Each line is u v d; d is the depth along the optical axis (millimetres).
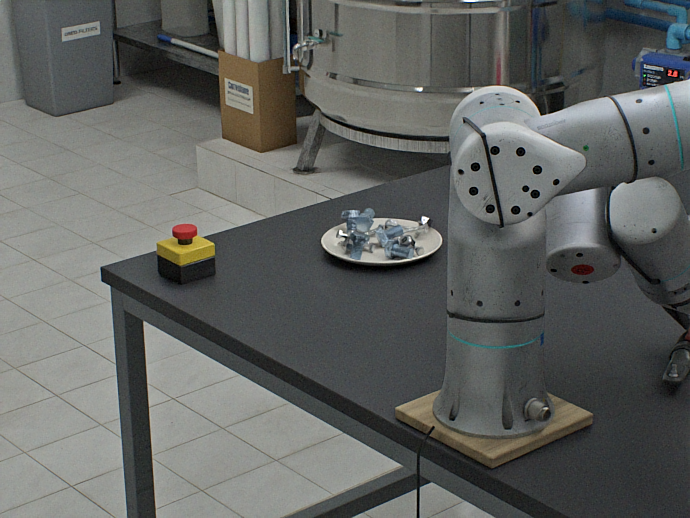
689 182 3066
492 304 2076
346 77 4847
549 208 2214
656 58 4544
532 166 1937
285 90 5377
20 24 6293
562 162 1937
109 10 6299
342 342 2441
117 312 2741
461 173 1951
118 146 5961
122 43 6768
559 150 1937
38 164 5787
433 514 3575
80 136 6076
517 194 1950
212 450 3854
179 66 6942
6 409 4062
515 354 2105
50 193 5508
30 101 6411
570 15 4780
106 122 6230
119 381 2797
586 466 2089
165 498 3655
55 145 5982
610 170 1952
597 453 2120
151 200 5431
